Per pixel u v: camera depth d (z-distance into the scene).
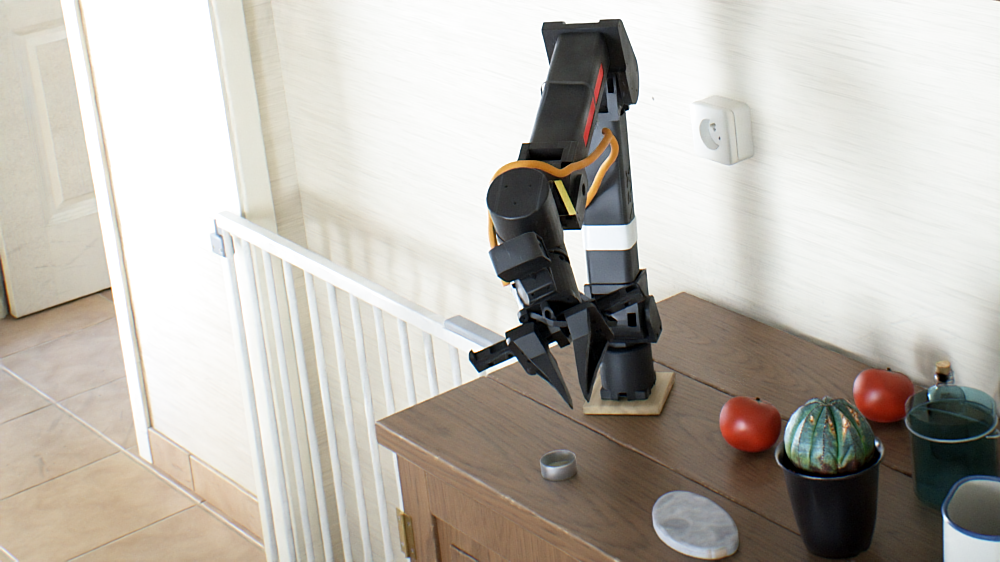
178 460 4.242
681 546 2.105
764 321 2.624
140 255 4.173
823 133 2.447
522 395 2.483
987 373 2.328
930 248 2.351
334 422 3.664
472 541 2.381
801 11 2.425
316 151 3.475
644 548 2.124
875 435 2.298
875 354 2.470
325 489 3.680
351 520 3.701
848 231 2.454
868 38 2.346
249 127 3.471
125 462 4.378
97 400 4.680
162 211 4.036
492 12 2.948
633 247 2.375
